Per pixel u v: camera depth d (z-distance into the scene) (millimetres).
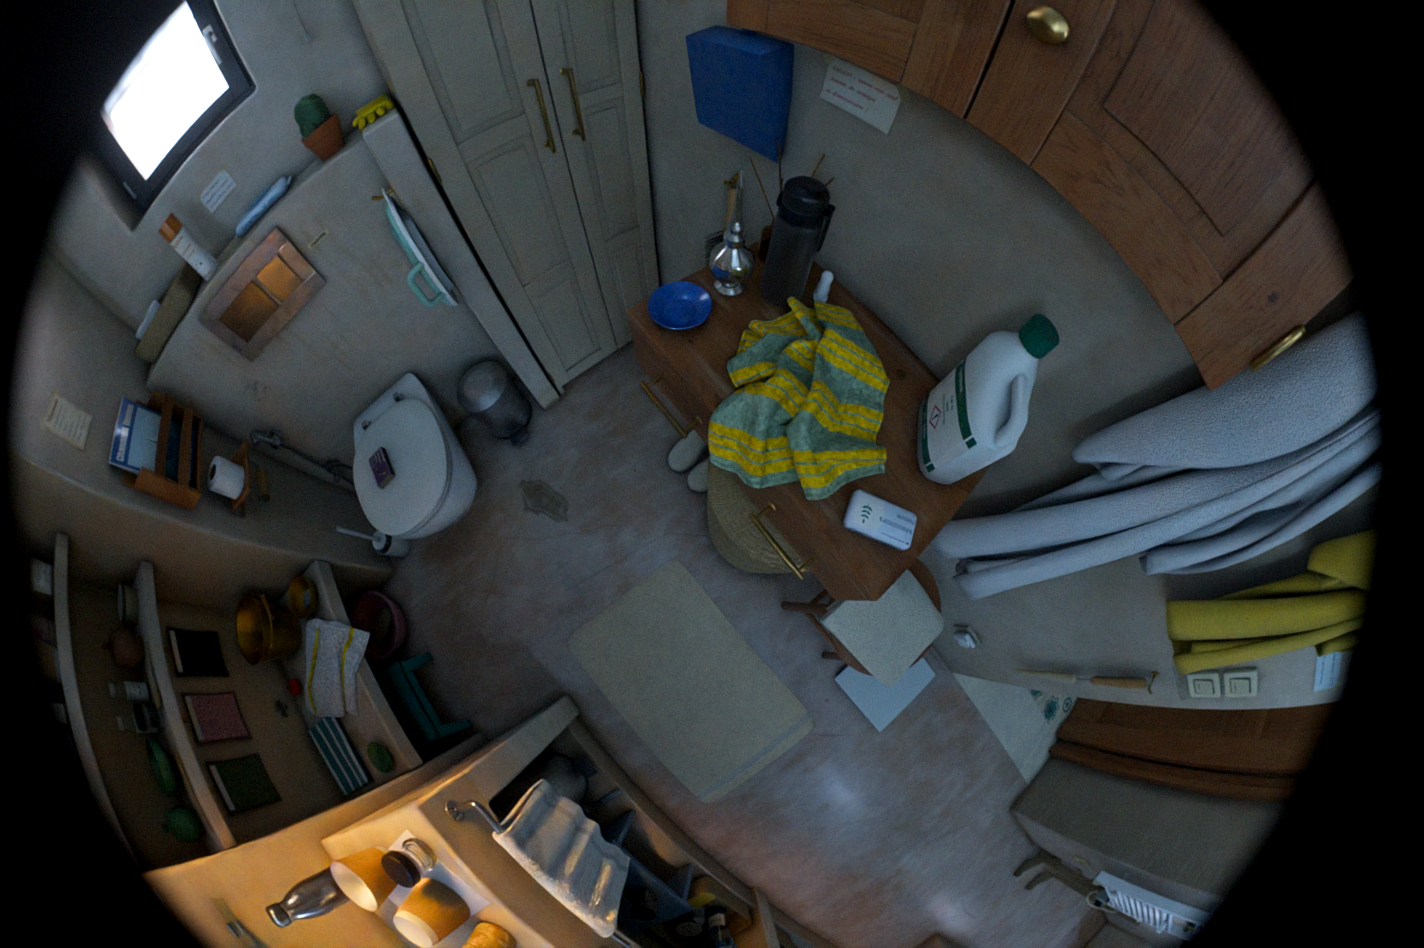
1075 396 370
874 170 435
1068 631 551
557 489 1401
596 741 1105
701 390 586
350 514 1183
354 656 783
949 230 407
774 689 1177
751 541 809
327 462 1064
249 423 688
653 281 1293
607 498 1392
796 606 1132
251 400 657
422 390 1084
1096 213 145
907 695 1134
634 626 1245
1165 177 75
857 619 800
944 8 113
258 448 764
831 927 790
